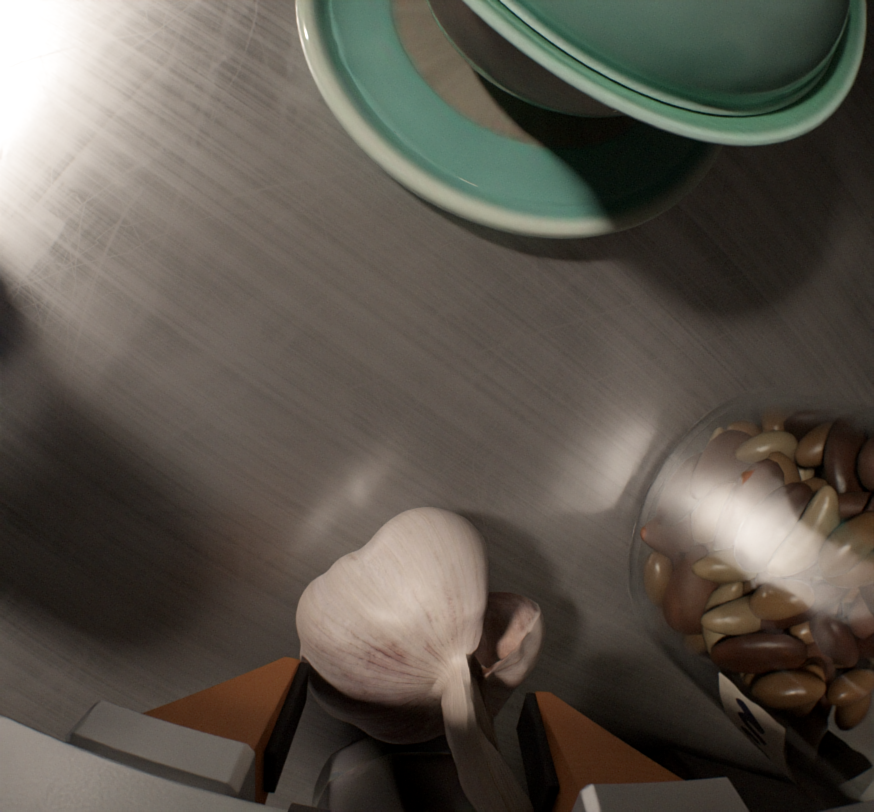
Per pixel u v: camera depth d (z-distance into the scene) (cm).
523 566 15.0
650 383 15.1
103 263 11.8
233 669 13.7
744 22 6.2
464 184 12.4
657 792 6.8
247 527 13.3
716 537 12.3
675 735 17.6
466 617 10.5
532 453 14.6
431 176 12.0
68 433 12.1
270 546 13.5
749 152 14.9
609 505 15.3
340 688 10.6
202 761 6.3
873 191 16.3
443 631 10.5
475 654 11.2
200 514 13.0
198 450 12.9
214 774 6.2
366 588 10.9
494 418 14.3
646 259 14.6
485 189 12.6
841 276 16.3
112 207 11.6
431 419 13.9
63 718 12.8
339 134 12.5
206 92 11.7
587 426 14.8
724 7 6.1
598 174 13.2
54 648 12.6
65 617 12.6
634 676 16.6
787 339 16.0
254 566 13.5
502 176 12.7
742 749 18.8
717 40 6.4
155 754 6.2
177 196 12.0
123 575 12.8
